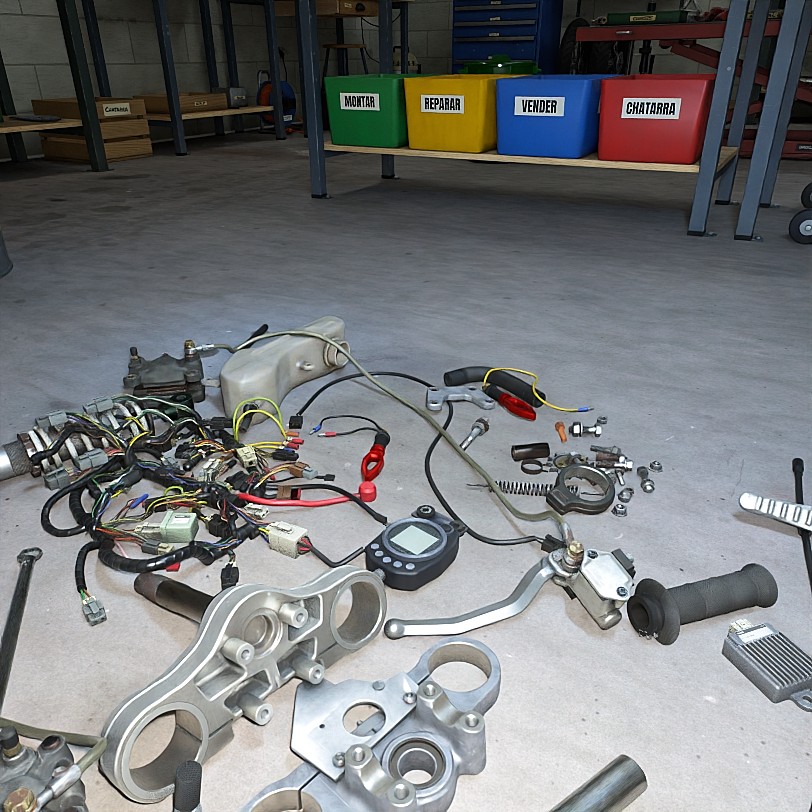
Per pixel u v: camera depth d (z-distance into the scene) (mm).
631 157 2030
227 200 2538
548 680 599
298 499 832
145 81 3964
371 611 637
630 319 1392
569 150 2105
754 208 1900
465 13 5355
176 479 837
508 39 5252
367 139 2415
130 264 1780
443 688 564
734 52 1790
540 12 5114
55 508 831
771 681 577
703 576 715
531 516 740
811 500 834
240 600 535
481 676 603
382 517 794
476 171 3100
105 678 606
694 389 1105
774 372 1159
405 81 2263
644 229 2077
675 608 612
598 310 1442
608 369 1176
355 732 532
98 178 2970
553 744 545
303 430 995
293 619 543
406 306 1477
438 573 695
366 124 2392
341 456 930
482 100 2168
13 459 856
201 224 2189
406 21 4996
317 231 2098
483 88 2151
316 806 484
